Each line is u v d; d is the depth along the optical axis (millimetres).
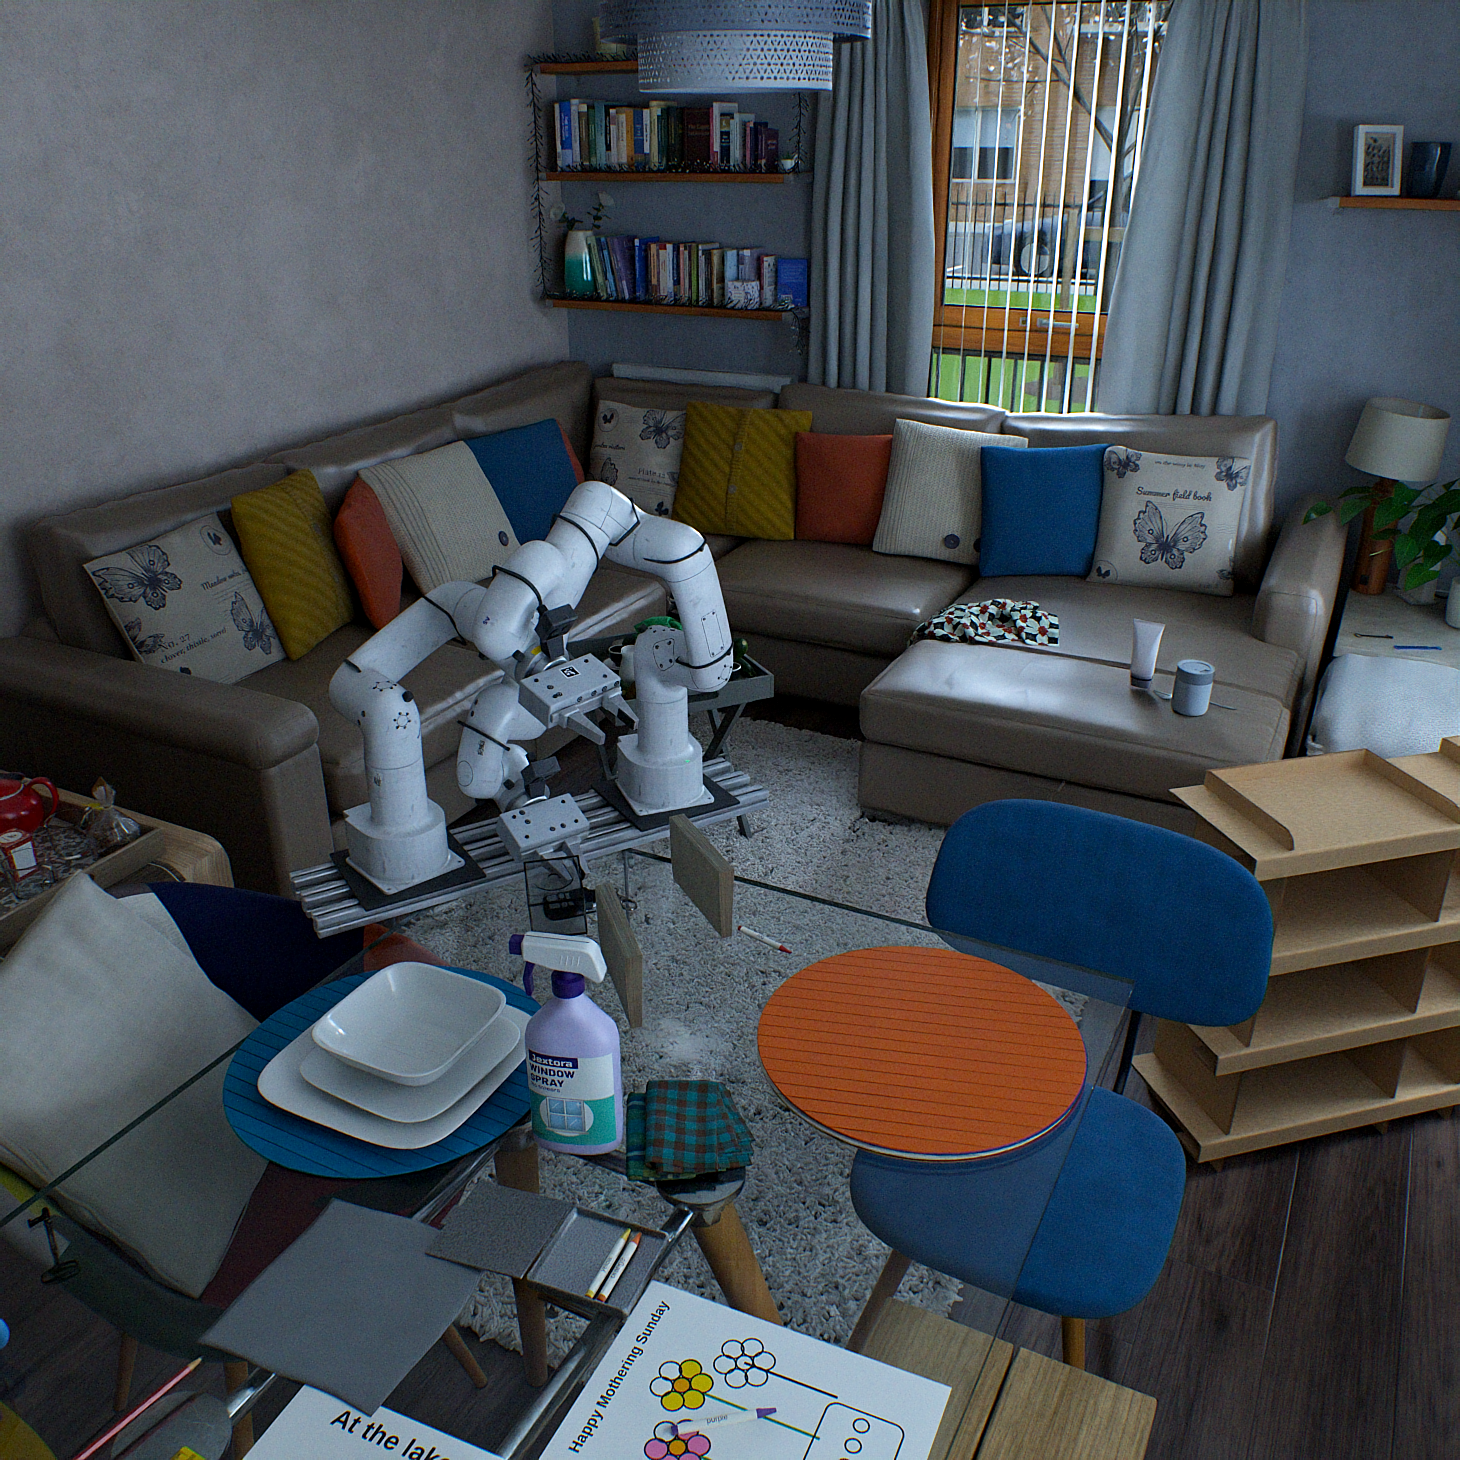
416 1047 1540
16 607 3444
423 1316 1219
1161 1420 1943
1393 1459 1875
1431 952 2531
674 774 2035
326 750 3131
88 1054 1576
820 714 4323
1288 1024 2354
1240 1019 1838
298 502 3637
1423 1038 2571
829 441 4441
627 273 5036
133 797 3113
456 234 4717
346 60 4095
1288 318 4189
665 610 4322
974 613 3854
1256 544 4060
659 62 2063
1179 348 4280
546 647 1714
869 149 4469
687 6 1998
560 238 5279
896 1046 1555
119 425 3620
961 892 1986
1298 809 2263
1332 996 2428
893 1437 1103
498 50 4725
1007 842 1939
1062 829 1902
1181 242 4142
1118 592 4058
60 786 3243
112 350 3555
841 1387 1148
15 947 1646
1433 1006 2396
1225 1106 2370
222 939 1917
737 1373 1162
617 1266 1261
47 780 2610
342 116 4127
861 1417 1121
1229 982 1830
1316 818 2233
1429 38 3739
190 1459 1082
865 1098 1472
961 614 3920
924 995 1647
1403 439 3895
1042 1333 2090
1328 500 4098
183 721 2909
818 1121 1440
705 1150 1402
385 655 1887
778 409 4596
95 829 2673
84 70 3318
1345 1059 2568
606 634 4001
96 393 3536
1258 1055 2296
